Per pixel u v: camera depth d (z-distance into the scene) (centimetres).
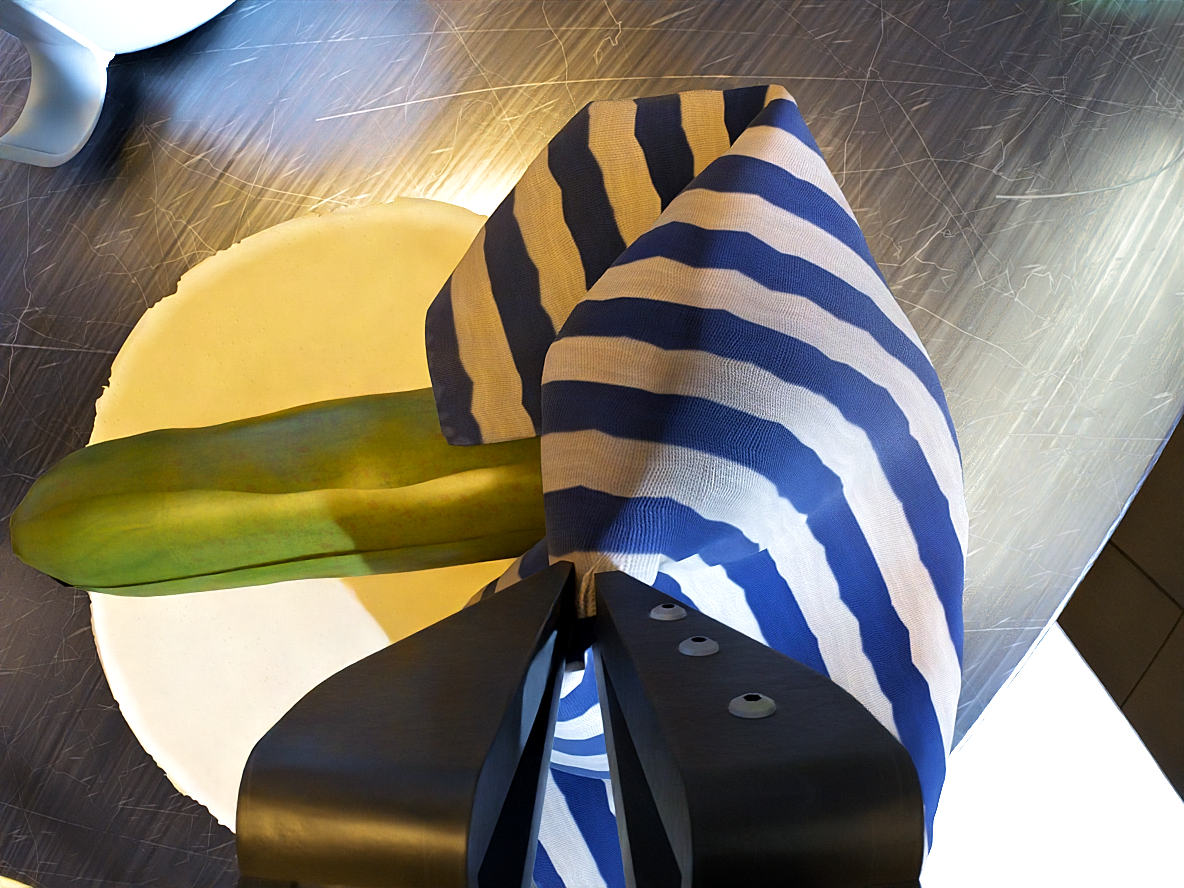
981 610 19.8
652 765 8.5
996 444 19.7
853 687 19.2
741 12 19.7
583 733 15.5
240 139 20.1
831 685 8.7
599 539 13.5
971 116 19.6
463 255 19.9
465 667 9.4
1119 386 19.6
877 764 7.1
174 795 20.5
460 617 11.0
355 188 20.0
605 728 12.6
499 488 16.7
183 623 20.3
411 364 20.0
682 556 14.1
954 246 19.7
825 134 19.7
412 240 19.9
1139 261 19.5
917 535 18.3
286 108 20.0
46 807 20.6
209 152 20.1
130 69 20.1
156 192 20.2
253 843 6.7
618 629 10.8
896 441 17.2
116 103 20.2
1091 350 19.6
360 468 16.5
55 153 17.6
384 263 20.0
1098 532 19.7
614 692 12.3
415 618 20.1
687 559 15.5
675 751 7.5
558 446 14.5
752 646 10.0
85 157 20.2
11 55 20.2
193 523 16.3
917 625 18.7
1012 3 19.5
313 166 20.0
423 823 6.7
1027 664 38.7
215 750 20.3
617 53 19.8
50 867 20.7
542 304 18.0
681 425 14.4
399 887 6.7
